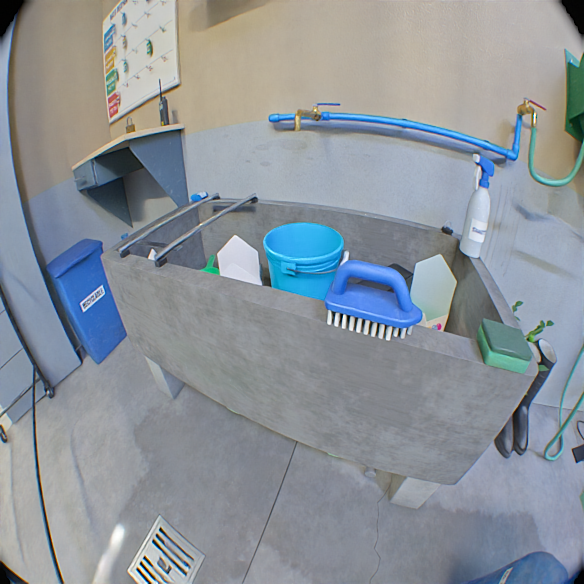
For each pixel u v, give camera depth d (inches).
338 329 14.54
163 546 20.99
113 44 31.89
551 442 19.68
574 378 23.86
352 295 14.09
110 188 47.66
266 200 37.76
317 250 33.89
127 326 30.08
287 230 32.85
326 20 22.20
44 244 34.42
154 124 39.53
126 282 24.20
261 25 25.04
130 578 16.64
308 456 31.93
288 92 28.94
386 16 19.25
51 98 26.12
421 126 22.87
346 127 28.44
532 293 24.86
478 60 16.71
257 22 24.94
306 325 15.44
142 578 17.18
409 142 25.91
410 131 25.21
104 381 40.14
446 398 13.33
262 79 29.18
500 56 14.77
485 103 18.80
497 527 18.58
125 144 33.11
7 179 18.94
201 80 32.11
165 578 19.60
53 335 35.04
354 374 15.65
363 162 29.74
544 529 14.18
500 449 26.39
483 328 11.85
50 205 34.17
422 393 13.99
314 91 27.66
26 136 23.17
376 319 12.79
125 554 18.72
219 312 18.56
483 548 17.43
